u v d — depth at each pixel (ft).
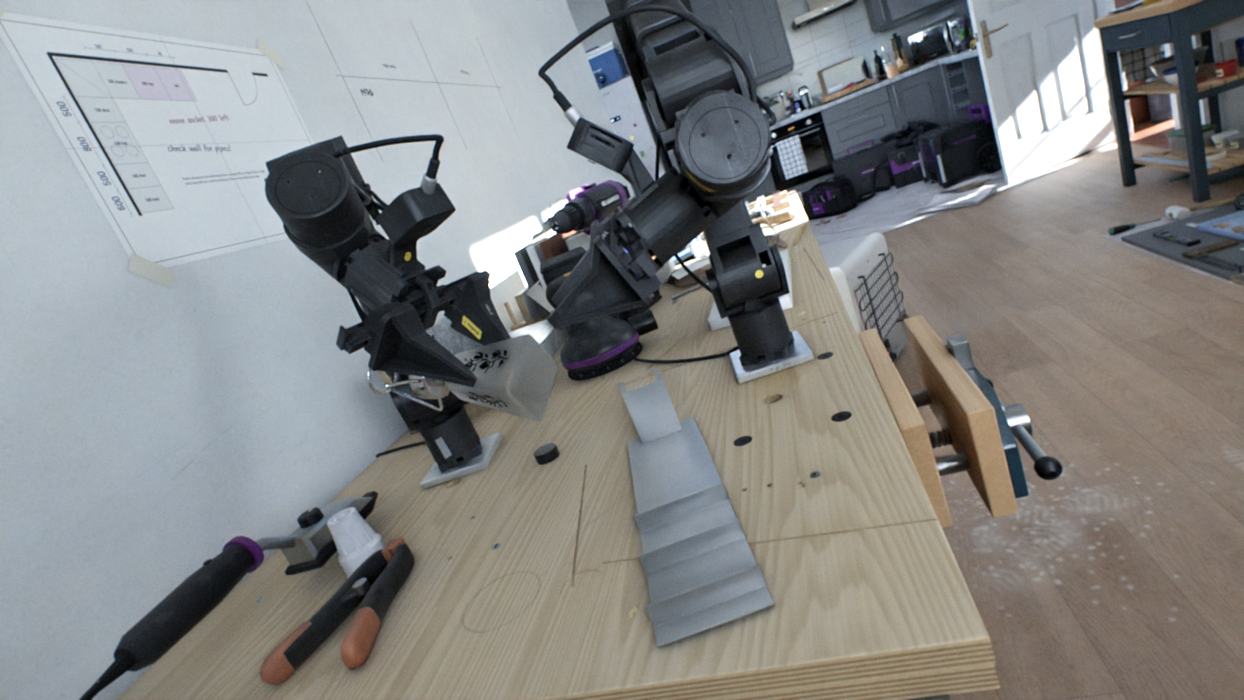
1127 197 11.028
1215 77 9.423
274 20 3.584
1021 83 14.128
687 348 2.993
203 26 3.092
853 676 1.104
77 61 2.454
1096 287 8.361
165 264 2.553
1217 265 7.531
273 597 2.177
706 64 1.605
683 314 3.590
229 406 2.641
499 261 5.352
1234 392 5.560
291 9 3.751
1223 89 9.118
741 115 1.424
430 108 4.992
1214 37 10.603
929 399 2.243
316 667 1.679
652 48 1.718
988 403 1.640
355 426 3.273
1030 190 13.643
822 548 1.367
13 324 2.020
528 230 6.121
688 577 1.422
